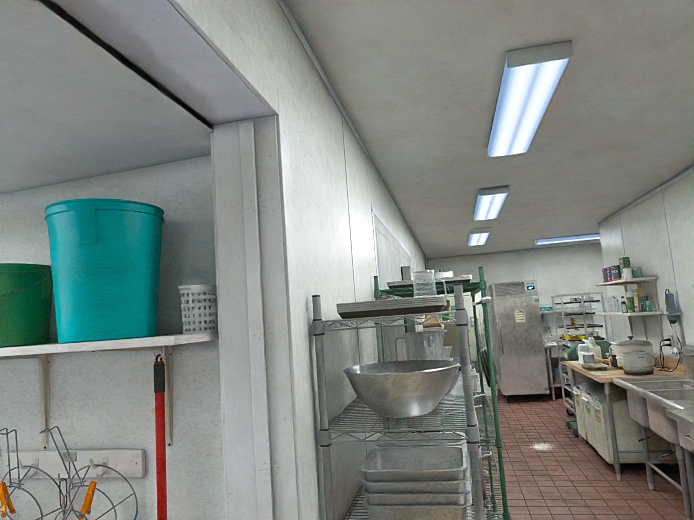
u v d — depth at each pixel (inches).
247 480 50.82
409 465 66.37
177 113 50.18
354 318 58.54
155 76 44.13
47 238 66.39
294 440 50.40
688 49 81.47
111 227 51.20
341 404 71.88
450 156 129.17
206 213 62.04
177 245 62.41
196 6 37.09
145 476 60.28
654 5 68.39
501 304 330.25
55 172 62.68
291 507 49.65
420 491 57.27
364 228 106.60
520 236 290.50
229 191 54.36
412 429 55.32
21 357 60.75
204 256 61.52
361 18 66.48
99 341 47.64
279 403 50.93
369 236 112.38
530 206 203.19
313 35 69.64
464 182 156.82
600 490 166.56
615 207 219.36
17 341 55.82
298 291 56.88
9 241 67.57
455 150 124.59
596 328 346.85
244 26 47.97
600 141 125.80
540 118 100.56
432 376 59.53
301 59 67.95
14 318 55.75
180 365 60.76
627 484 170.16
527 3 65.83
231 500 50.96
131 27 36.80
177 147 59.02
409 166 135.37
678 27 74.50
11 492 58.26
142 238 53.44
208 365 60.03
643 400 156.03
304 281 59.56
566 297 352.74
